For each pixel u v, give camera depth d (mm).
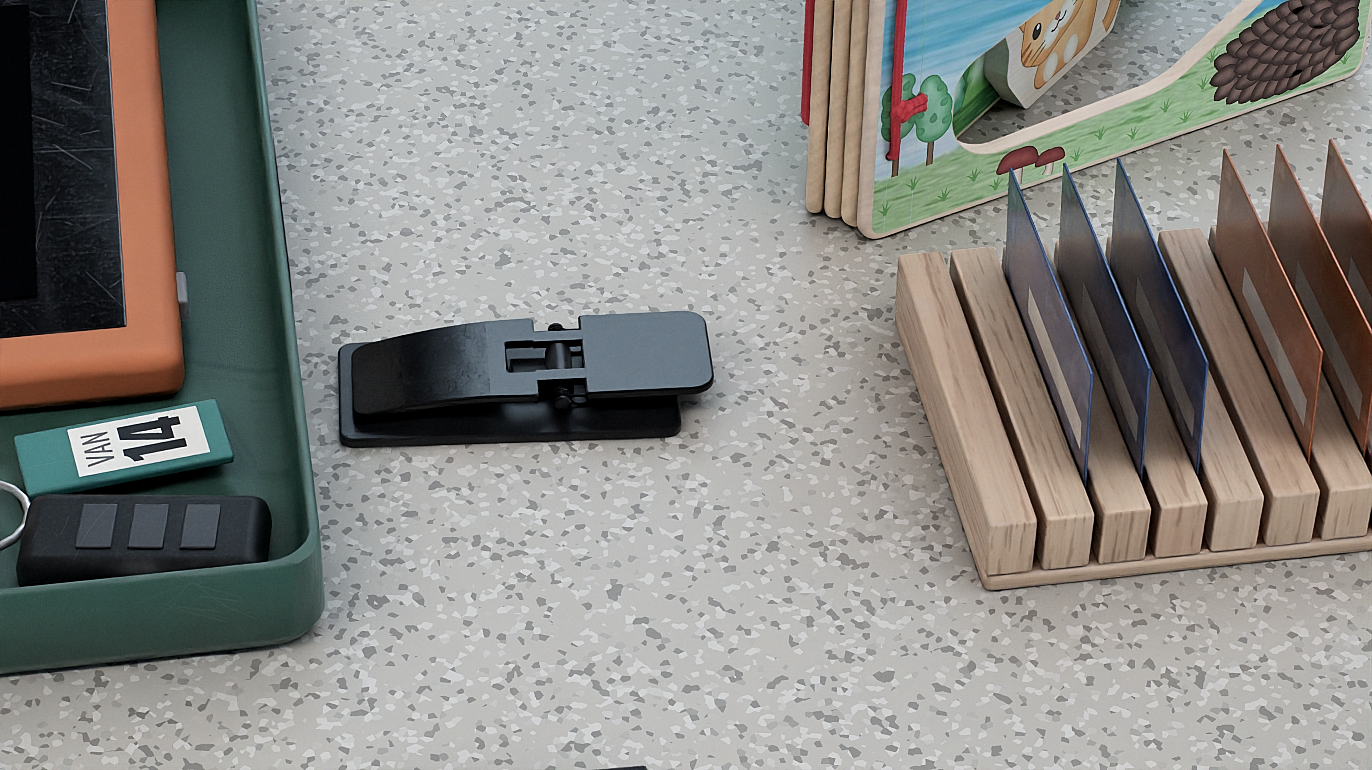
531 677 833
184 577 816
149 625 824
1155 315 879
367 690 829
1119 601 856
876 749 816
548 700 827
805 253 962
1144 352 838
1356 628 850
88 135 966
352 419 900
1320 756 816
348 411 903
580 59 1033
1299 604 856
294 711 823
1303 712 827
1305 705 829
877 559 867
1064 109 1017
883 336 934
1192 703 829
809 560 866
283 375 908
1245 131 1009
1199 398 845
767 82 1025
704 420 907
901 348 931
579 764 811
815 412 910
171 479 882
